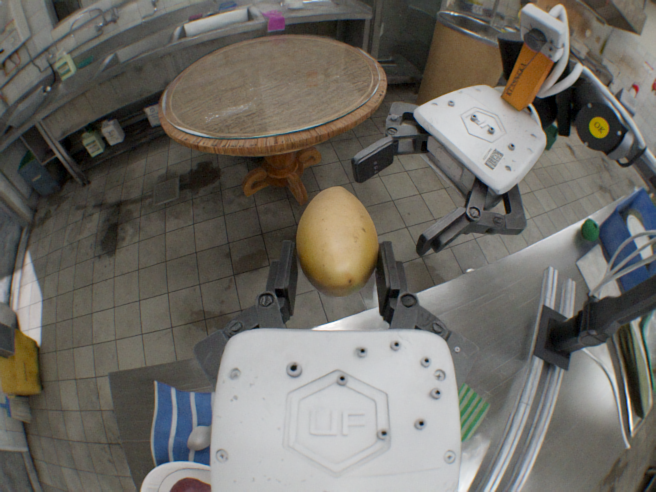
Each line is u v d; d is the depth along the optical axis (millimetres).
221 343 136
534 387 440
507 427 423
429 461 76
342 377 100
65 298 1339
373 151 218
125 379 468
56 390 1038
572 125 2426
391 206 1690
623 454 734
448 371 102
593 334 344
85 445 912
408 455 78
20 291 1318
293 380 101
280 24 1365
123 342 1253
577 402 429
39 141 1346
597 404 412
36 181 1554
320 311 1386
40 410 934
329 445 83
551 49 125
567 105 182
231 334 138
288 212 1658
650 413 814
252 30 1354
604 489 632
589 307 383
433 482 70
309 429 88
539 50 130
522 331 531
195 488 336
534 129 188
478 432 433
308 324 1354
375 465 76
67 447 867
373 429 87
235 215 1646
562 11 110
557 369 453
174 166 1850
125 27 1330
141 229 1596
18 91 1097
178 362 498
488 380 485
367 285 1453
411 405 92
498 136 189
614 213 569
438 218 1657
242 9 1507
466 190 222
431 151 235
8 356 882
